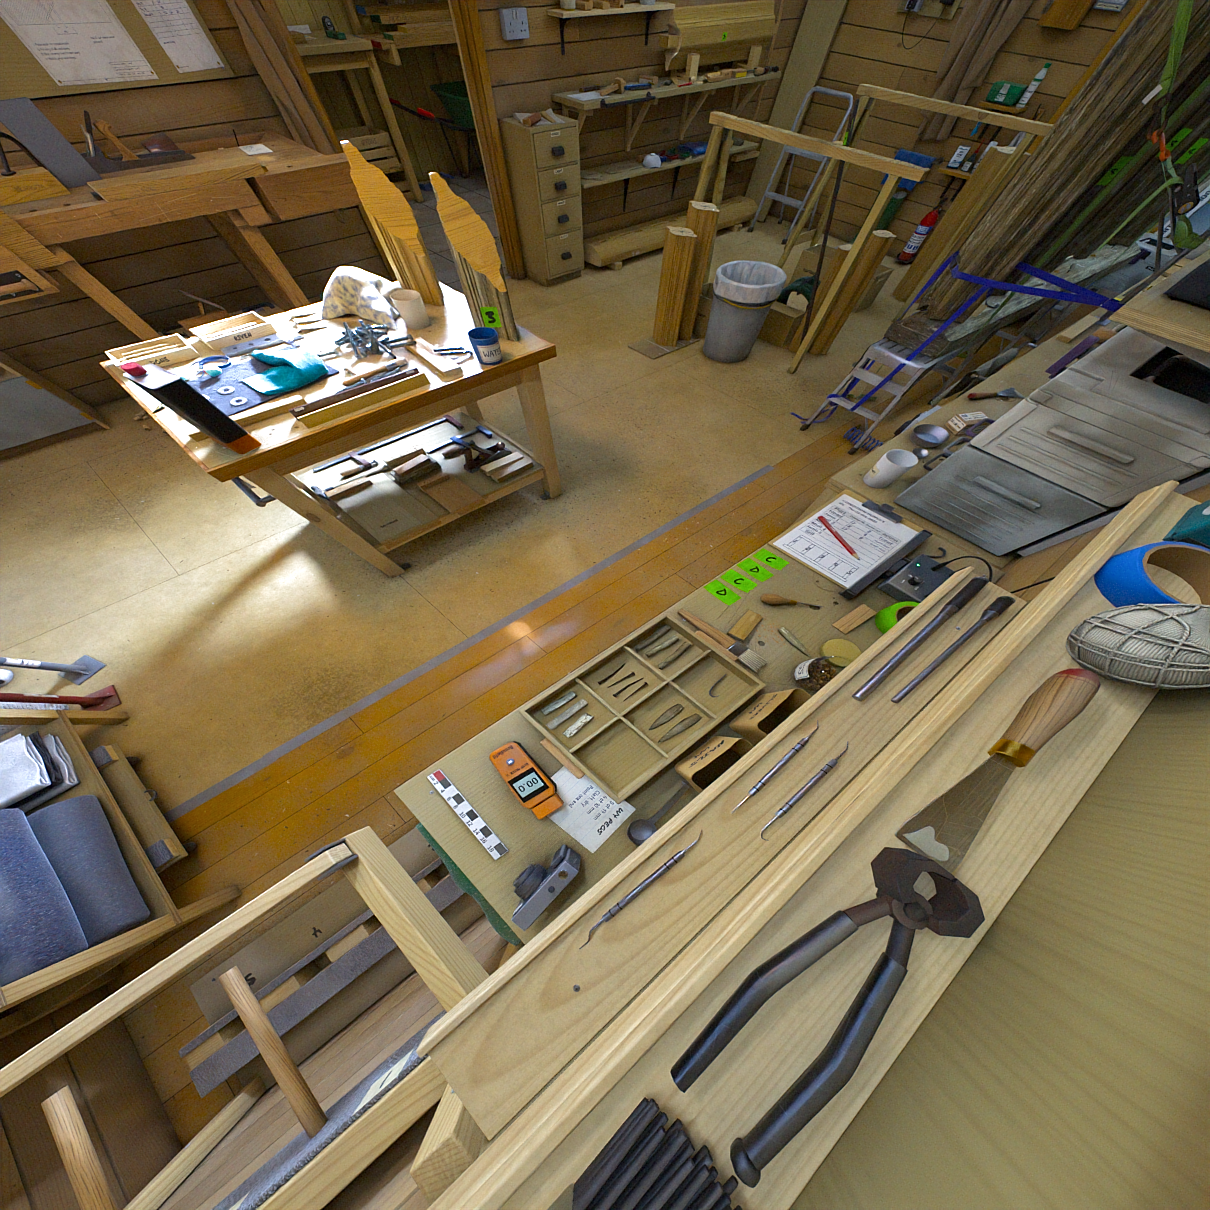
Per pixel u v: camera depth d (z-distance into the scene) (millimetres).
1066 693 223
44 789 1055
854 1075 164
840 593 764
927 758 224
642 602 1638
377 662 1487
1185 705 227
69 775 1104
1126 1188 109
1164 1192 105
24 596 1574
